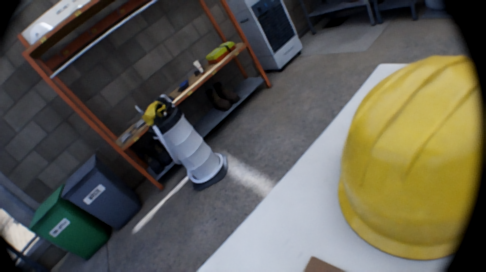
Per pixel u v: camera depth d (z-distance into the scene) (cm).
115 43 199.4
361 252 24.4
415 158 17.1
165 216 174.6
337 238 27.2
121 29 199.0
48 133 187.2
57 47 175.6
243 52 270.5
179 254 137.6
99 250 188.1
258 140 182.9
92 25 185.8
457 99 16.0
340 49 222.4
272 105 212.7
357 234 26.1
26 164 181.4
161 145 224.0
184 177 202.4
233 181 162.1
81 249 181.6
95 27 179.7
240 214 136.0
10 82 161.4
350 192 24.9
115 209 190.3
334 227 28.4
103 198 182.3
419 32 169.6
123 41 202.5
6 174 172.8
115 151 221.7
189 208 166.2
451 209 16.4
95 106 203.3
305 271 25.9
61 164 197.9
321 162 37.6
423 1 195.4
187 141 157.6
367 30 221.7
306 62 242.0
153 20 211.5
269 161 157.1
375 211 21.6
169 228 161.4
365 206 22.7
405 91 19.7
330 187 33.2
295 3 293.3
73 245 177.1
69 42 179.6
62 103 187.9
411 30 178.2
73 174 190.7
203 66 239.2
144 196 216.3
